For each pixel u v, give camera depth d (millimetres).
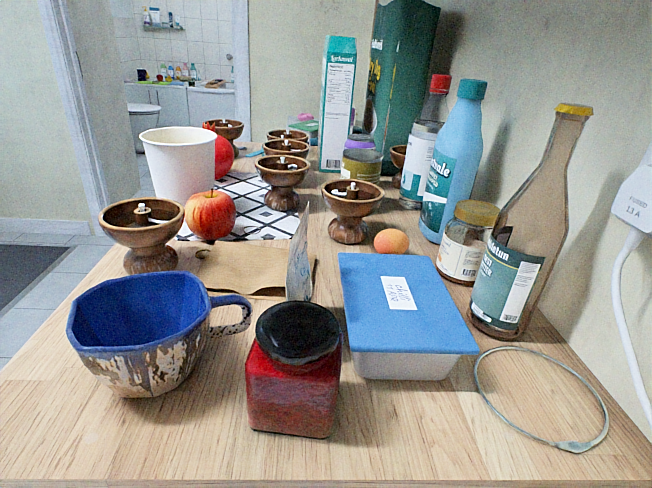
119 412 327
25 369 359
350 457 306
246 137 2126
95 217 2328
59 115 2047
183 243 585
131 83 4426
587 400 374
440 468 304
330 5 1847
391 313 383
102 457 293
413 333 359
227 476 287
